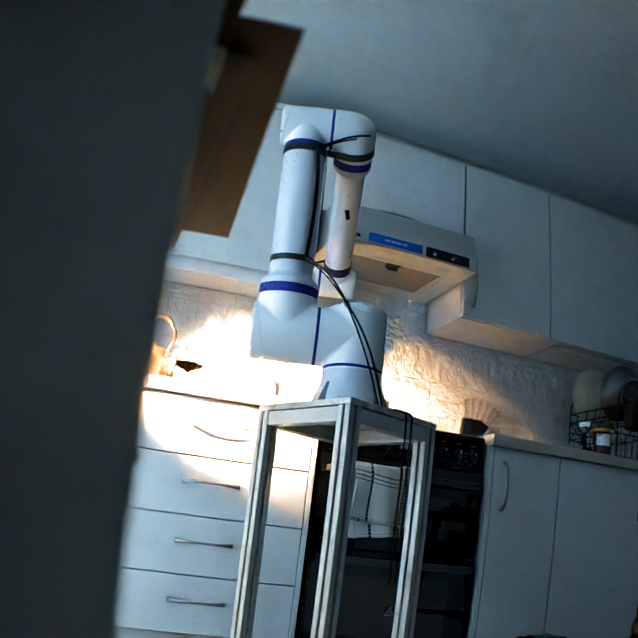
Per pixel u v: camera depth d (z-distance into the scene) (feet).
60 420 1.217
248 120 2.665
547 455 7.556
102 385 1.245
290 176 5.651
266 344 5.554
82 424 1.227
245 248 7.817
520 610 7.198
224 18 1.986
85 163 1.285
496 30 6.997
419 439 5.397
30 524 1.181
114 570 1.210
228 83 2.317
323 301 9.091
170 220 1.316
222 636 6.359
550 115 8.449
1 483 1.176
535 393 9.789
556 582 7.361
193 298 8.649
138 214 1.301
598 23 6.427
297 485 6.726
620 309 9.192
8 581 1.158
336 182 6.210
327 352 5.537
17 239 1.233
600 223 9.317
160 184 1.320
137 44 1.345
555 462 7.537
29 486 1.188
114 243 1.282
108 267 1.273
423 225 8.038
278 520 6.635
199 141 2.757
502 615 7.132
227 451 6.593
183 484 6.449
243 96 2.494
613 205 10.479
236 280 7.862
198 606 6.340
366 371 5.443
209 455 6.545
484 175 8.844
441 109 8.858
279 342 5.532
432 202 8.554
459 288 8.601
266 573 6.542
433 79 8.207
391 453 7.061
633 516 7.769
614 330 9.106
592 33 6.622
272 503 6.641
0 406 1.191
